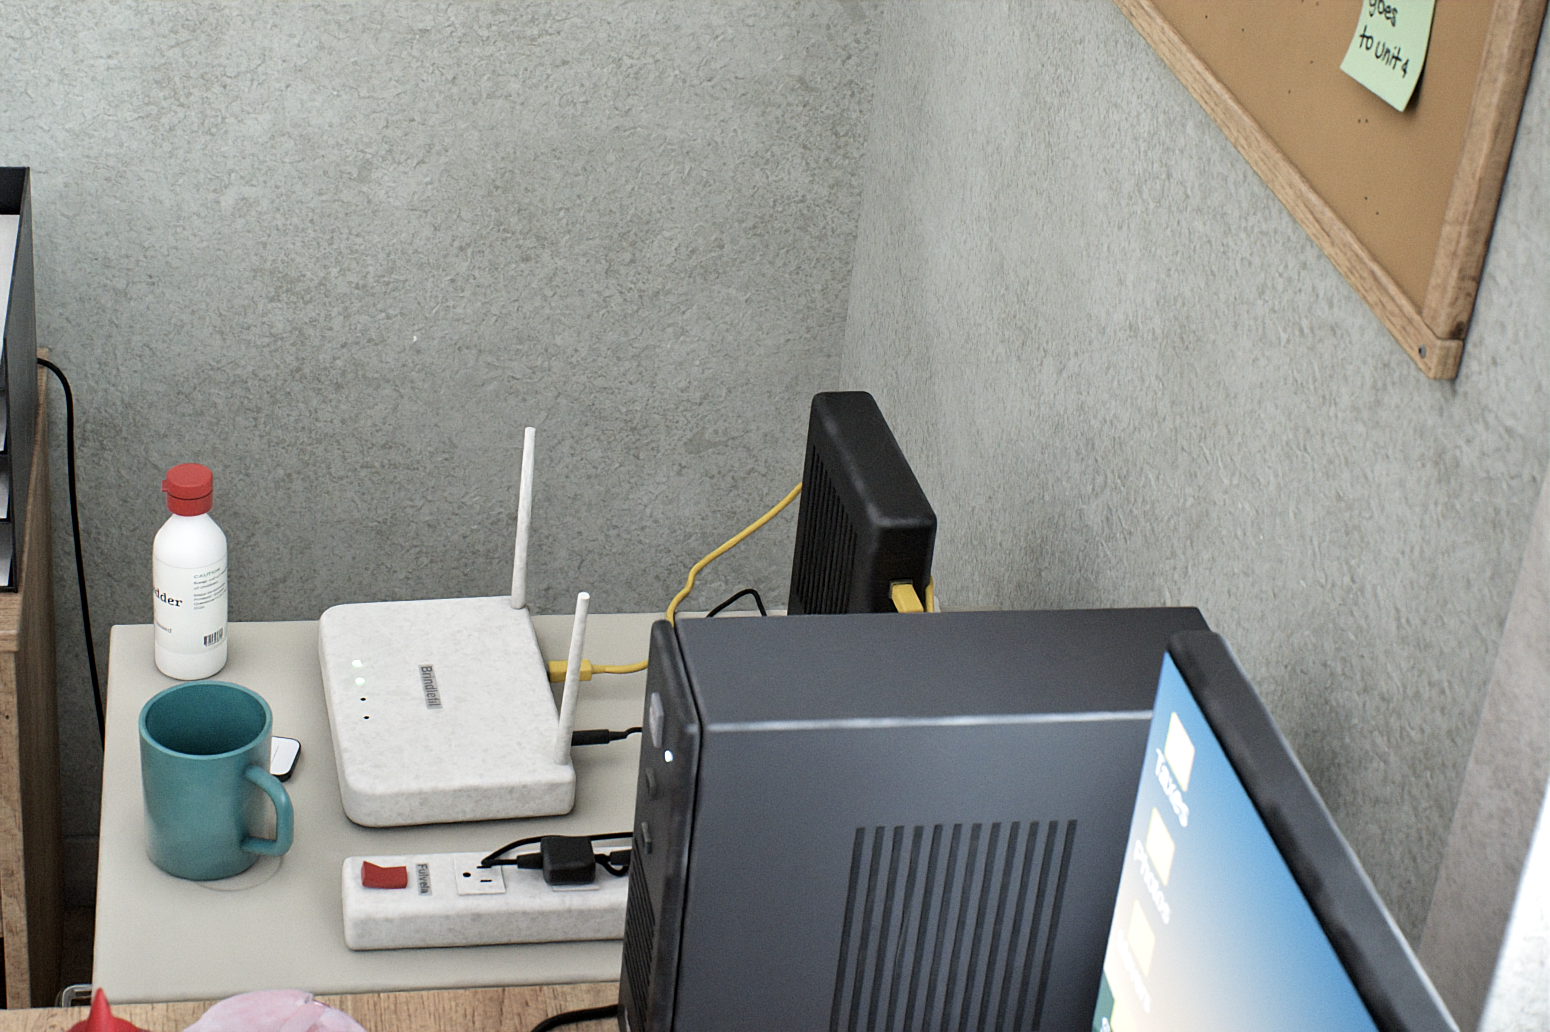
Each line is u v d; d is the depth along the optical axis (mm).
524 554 1813
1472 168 1217
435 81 2303
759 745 1289
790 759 1296
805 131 2378
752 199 2402
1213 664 1108
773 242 2426
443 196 2356
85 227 2319
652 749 1355
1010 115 1969
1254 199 1511
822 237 2431
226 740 1643
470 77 2306
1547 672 1160
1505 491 1220
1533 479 1195
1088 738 1317
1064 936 1377
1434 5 1265
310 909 1591
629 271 2418
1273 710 1487
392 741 1685
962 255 2095
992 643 1360
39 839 2247
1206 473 1586
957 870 1345
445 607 1824
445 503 2505
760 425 2516
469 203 2363
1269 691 1493
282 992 1446
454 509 2510
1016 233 1955
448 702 1726
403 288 2393
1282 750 1057
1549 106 1179
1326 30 1387
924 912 1354
